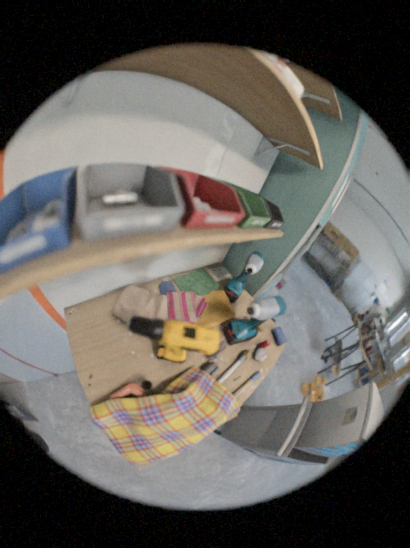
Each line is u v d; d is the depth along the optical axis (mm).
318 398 904
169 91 99
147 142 185
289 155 338
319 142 217
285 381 1099
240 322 446
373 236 1999
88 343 296
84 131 92
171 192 171
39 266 82
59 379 517
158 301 460
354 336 2177
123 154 180
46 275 88
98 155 150
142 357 336
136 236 162
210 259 696
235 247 691
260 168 399
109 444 338
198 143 239
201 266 694
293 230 447
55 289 268
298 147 221
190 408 236
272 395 967
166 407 219
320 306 2417
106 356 297
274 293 1415
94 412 159
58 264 95
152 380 301
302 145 197
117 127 126
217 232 240
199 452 489
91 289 370
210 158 289
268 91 61
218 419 225
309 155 226
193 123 189
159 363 341
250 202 362
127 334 365
